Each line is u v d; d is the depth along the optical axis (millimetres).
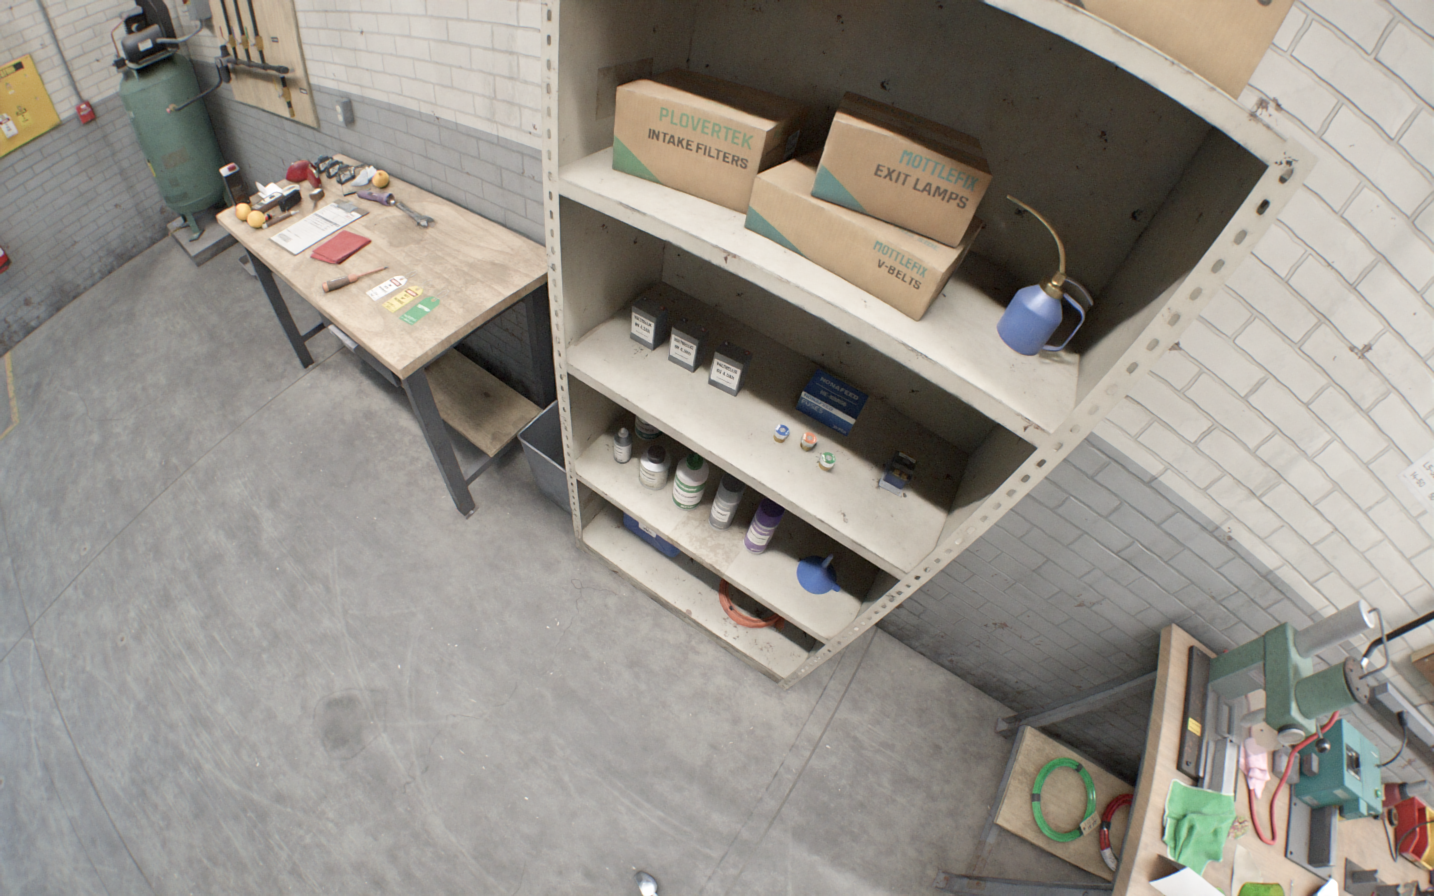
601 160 845
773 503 1303
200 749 1207
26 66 1175
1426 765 677
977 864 1293
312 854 1144
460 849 1275
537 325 1696
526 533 1929
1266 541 814
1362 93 319
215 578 1554
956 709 1771
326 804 1246
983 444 1111
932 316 712
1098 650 1331
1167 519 959
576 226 952
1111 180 648
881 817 1518
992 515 755
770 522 1296
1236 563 893
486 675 1606
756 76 861
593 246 1036
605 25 682
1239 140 291
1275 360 633
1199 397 770
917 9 637
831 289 704
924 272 640
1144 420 872
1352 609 632
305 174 1645
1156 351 464
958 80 685
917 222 655
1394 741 741
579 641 1732
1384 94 297
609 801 1448
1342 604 735
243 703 1343
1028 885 1064
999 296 792
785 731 1659
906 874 1408
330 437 2008
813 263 736
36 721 996
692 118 700
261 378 2119
